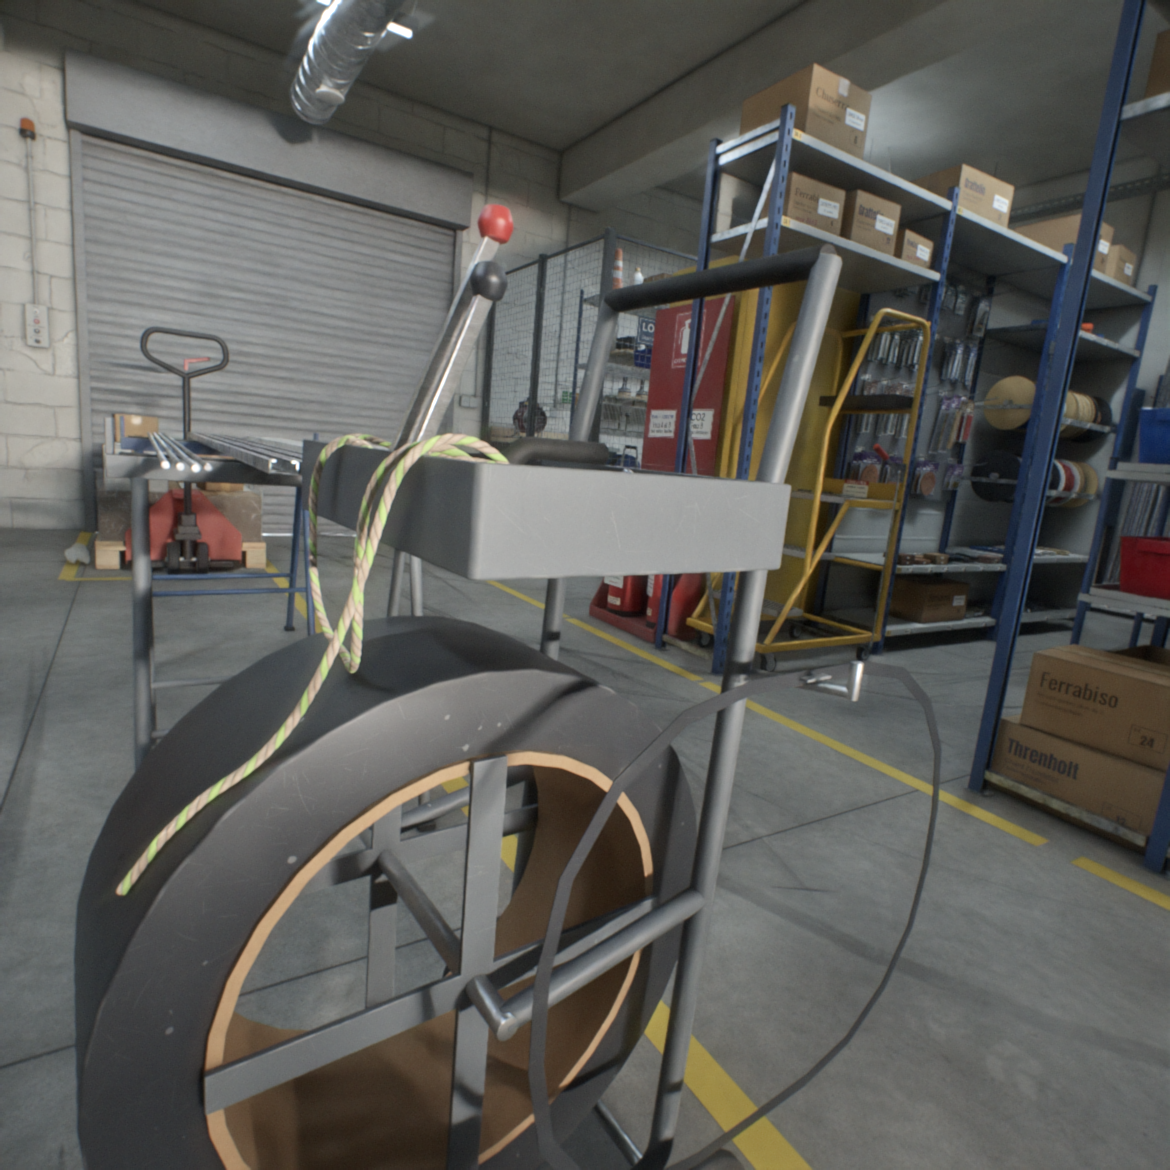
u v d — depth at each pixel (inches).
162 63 176.11
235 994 18.53
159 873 17.74
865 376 133.77
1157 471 73.20
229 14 172.85
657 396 135.28
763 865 57.12
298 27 175.79
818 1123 34.81
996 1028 42.00
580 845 18.05
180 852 17.71
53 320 174.82
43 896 46.01
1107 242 144.07
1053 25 149.87
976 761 74.25
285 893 18.80
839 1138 34.12
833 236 102.66
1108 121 62.98
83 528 186.43
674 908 25.20
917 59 140.90
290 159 186.57
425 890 50.12
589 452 29.65
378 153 197.45
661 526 19.36
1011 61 163.69
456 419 234.32
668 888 28.52
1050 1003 44.47
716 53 170.96
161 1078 18.03
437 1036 29.64
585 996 28.61
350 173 194.73
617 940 23.89
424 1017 21.98
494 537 16.36
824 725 90.41
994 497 151.74
